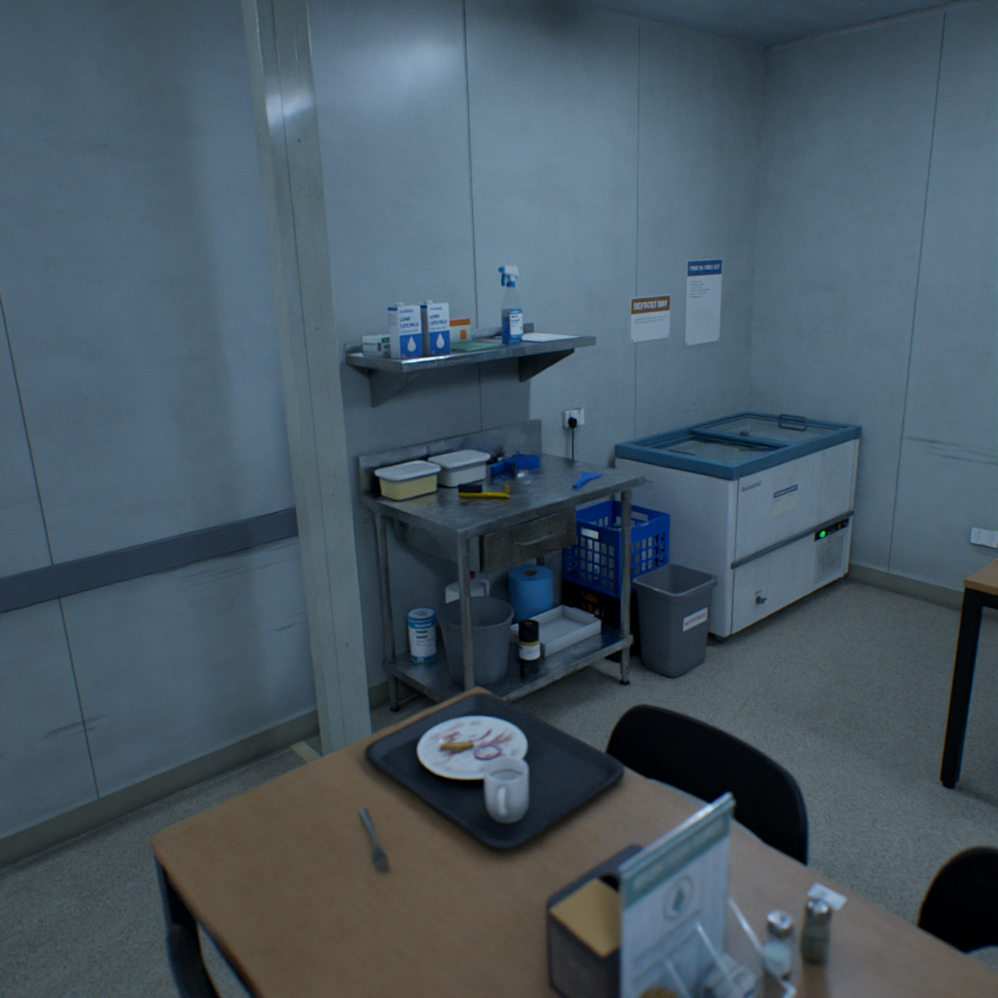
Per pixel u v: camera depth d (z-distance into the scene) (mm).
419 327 2812
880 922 1293
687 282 4157
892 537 4240
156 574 2692
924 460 4040
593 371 3843
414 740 1820
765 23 3784
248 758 3041
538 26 3267
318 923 1332
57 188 2305
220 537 2786
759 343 4584
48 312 2349
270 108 2195
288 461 2921
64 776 2624
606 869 1214
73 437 2453
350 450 3077
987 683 3395
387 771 1682
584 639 3419
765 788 1617
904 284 3940
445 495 3076
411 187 3033
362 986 1214
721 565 3630
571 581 3786
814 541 4068
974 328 3751
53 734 2577
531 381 3602
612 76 3571
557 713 3294
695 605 3476
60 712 2578
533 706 3351
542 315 3571
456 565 3523
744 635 3890
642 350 4039
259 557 2919
